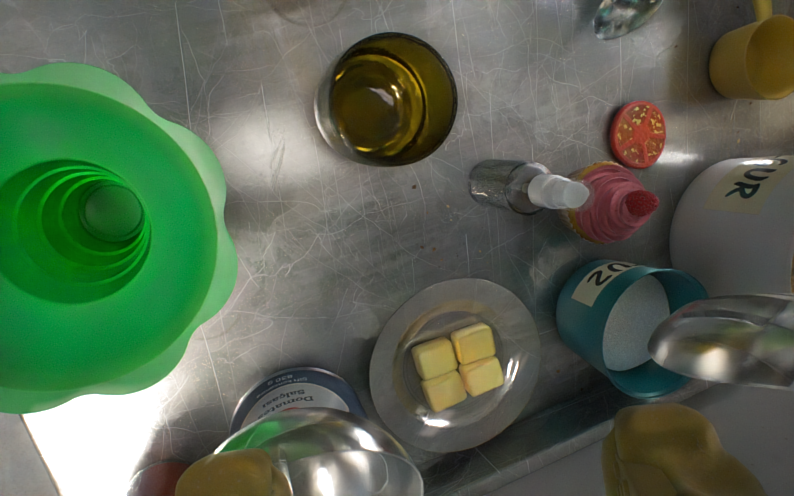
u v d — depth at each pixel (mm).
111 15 349
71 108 248
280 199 396
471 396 457
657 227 493
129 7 351
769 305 181
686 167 493
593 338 417
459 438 450
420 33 407
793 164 419
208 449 406
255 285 399
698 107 488
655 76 471
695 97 485
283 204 397
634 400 463
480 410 458
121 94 242
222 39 369
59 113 249
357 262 418
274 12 376
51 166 276
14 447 1172
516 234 454
